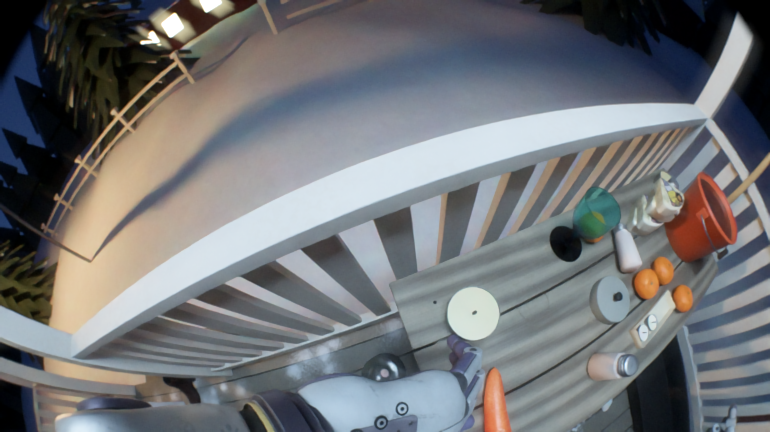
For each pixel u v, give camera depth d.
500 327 0.426
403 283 0.484
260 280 0.428
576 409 0.340
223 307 0.469
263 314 0.582
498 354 0.409
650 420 0.697
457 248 0.628
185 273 0.317
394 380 0.144
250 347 0.838
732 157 0.249
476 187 0.400
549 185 0.480
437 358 0.424
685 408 0.559
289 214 0.320
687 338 0.678
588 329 0.391
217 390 1.149
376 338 1.162
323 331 0.951
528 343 0.406
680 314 0.338
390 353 1.125
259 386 1.137
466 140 0.325
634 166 0.548
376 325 1.183
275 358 1.185
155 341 0.496
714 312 0.487
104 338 0.319
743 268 0.295
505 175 0.412
